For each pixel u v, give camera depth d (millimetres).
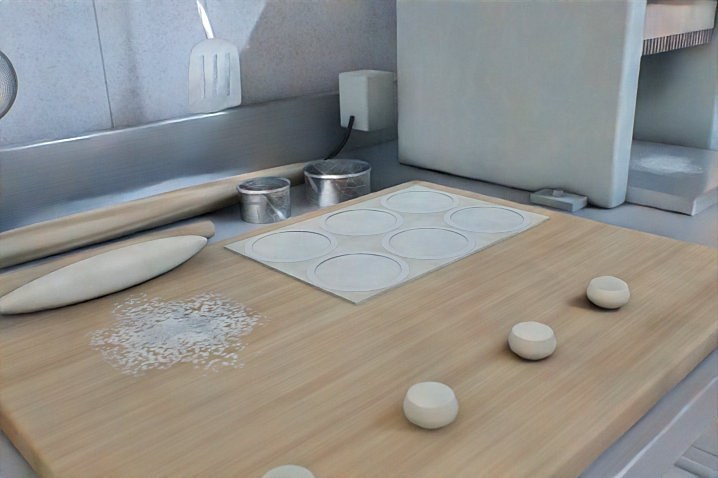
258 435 394
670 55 1008
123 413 418
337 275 601
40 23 796
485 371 451
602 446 400
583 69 802
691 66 991
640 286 566
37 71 806
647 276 584
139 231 798
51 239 721
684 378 480
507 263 620
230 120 978
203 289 586
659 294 551
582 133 824
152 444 389
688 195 799
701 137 1007
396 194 822
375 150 1155
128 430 402
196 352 484
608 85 785
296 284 590
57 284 540
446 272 605
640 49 781
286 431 397
